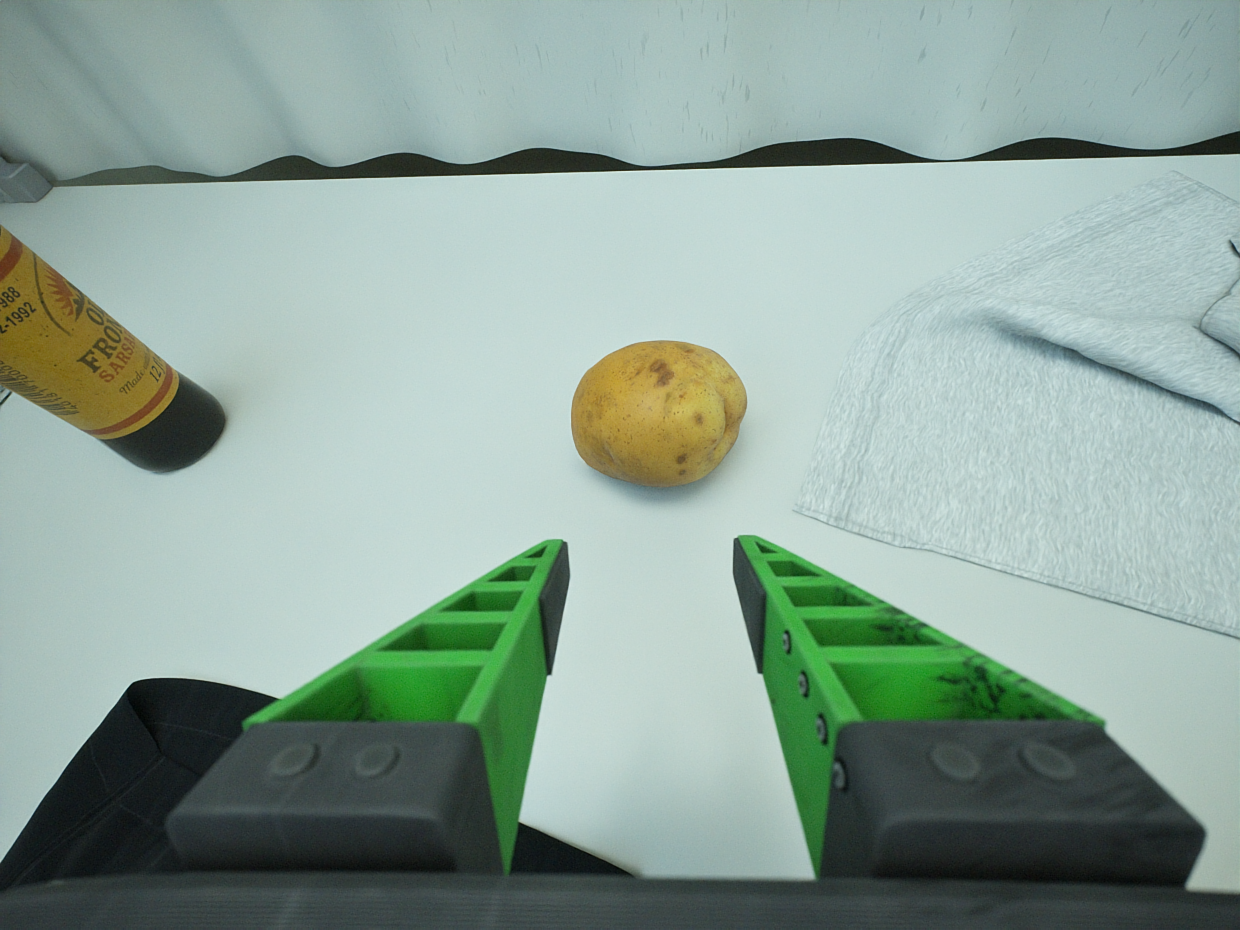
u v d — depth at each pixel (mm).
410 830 54
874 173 390
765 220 382
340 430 341
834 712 63
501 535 287
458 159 475
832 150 551
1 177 541
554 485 298
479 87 430
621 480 293
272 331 400
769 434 294
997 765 55
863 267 345
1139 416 266
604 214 412
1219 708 205
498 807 71
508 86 433
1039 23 320
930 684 75
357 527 303
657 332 343
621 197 419
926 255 343
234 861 57
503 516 293
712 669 238
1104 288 307
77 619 299
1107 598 228
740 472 285
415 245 427
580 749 230
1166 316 286
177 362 398
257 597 290
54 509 343
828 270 349
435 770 58
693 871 204
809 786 74
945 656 74
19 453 374
